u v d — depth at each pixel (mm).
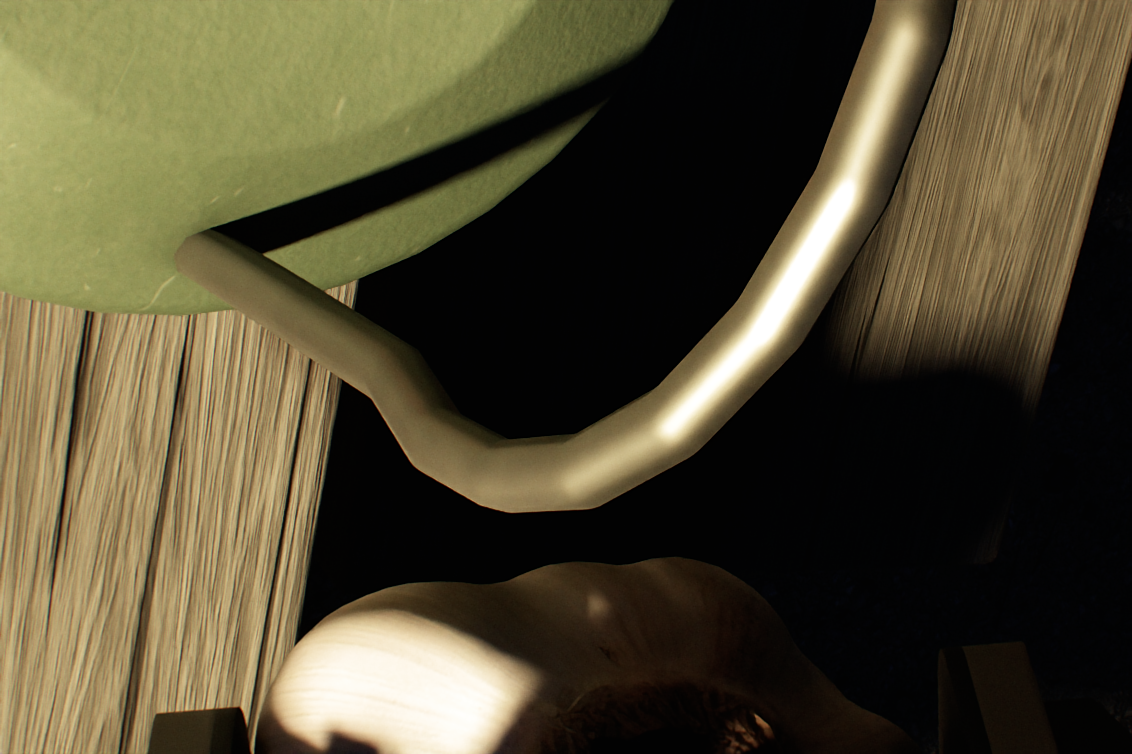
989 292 922
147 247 243
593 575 225
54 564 443
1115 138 1501
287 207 245
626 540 893
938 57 170
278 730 217
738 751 214
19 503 435
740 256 869
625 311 857
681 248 857
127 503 445
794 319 173
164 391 440
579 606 221
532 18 246
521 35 246
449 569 865
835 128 171
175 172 236
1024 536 1591
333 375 453
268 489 456
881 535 943
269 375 447
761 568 925
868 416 919
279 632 468
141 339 434
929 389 927
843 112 171
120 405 437
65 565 444
